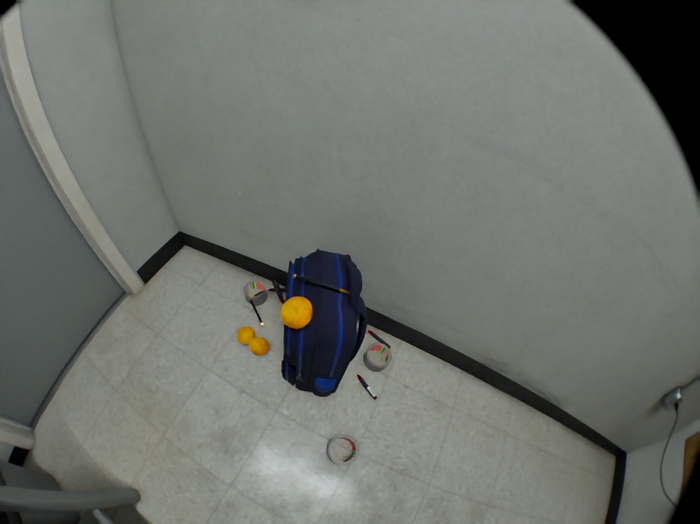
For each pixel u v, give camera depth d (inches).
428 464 27.58
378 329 38.41
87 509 15.39
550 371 22.87
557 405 25.61
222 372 34.90
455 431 29.59
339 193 23.45
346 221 25.93
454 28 6.00
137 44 13.43
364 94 14.01
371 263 28.93
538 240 14.53
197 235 43.88
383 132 16.09
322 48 11.72
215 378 34.42
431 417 30.95
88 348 36.53
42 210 20.95
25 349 25.13
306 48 12.11
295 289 23.82
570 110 5.13
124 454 27.90
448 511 23.74
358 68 12.26
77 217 25.21
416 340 35.33
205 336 37.92
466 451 27.89
